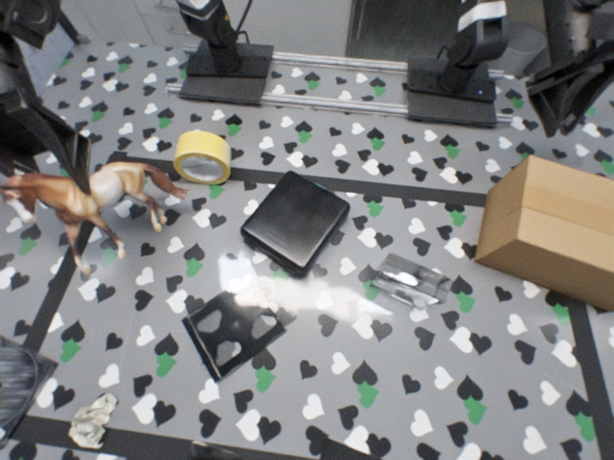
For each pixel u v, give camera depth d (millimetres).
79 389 451
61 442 424
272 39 1500
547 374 456
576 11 373
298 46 1512
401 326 485
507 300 502
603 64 383
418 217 566
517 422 431
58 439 425
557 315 491
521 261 465
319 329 484
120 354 470
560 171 465
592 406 438
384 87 705
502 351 469
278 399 444
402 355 468
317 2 1306
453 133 648
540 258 438
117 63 743
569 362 463
